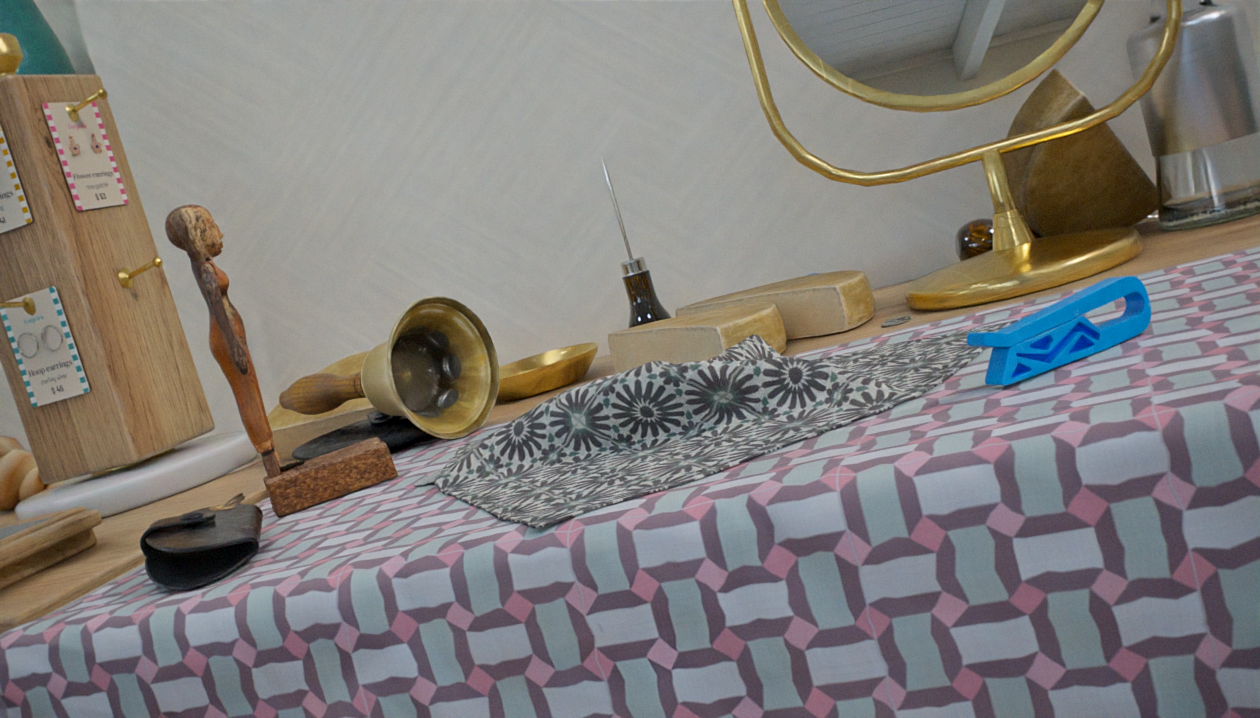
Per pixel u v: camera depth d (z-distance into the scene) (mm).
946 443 413
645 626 445
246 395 668
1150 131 757
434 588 471
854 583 417
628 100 932
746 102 905
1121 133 831
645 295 880
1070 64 833
